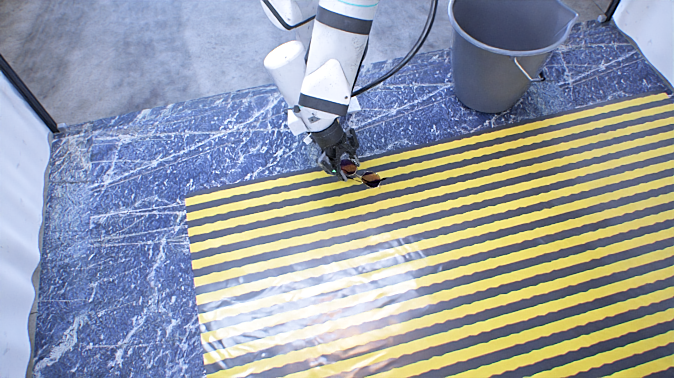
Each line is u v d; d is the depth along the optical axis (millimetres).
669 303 1052
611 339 1013
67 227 1190
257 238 1162
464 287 1084
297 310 1063
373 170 1265
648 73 1444
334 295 1080
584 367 983
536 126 1336
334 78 880
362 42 862
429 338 1023
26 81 2600
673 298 1058
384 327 1038
